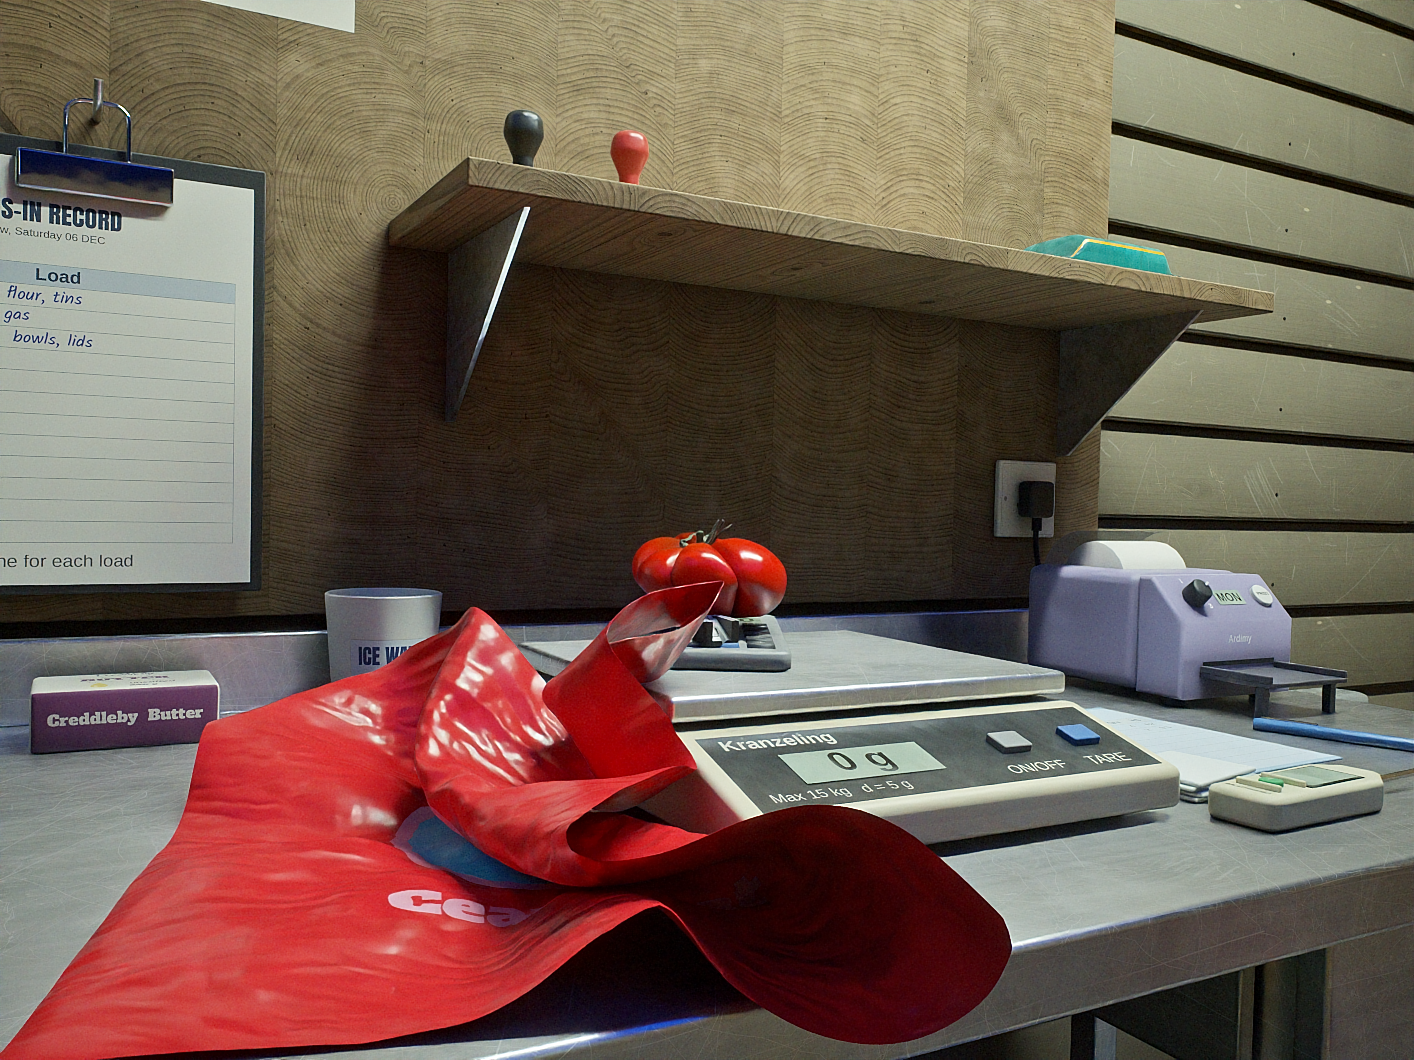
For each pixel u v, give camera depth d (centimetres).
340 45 91.5
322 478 92.0
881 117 117.0
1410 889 57.5
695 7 106.5
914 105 119.0
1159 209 141.9
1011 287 104.8
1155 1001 65.5
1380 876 56.3
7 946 42.3
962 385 123.3
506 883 49.7
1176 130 142.9
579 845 49.7
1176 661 99.7
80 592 82.1
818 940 43.5
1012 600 132.5
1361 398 162.9
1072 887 51.9
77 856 52.7
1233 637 102.4
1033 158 127.0
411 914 43.5
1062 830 61.1
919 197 119.7
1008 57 124.8
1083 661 108.9
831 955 42.4
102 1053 33.6
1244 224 149.6
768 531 112.2
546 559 101.3
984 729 64.4
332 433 92.3
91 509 82.2
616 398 104.0
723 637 69.0
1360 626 164.7
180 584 85.2
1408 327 167.7
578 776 58.5
